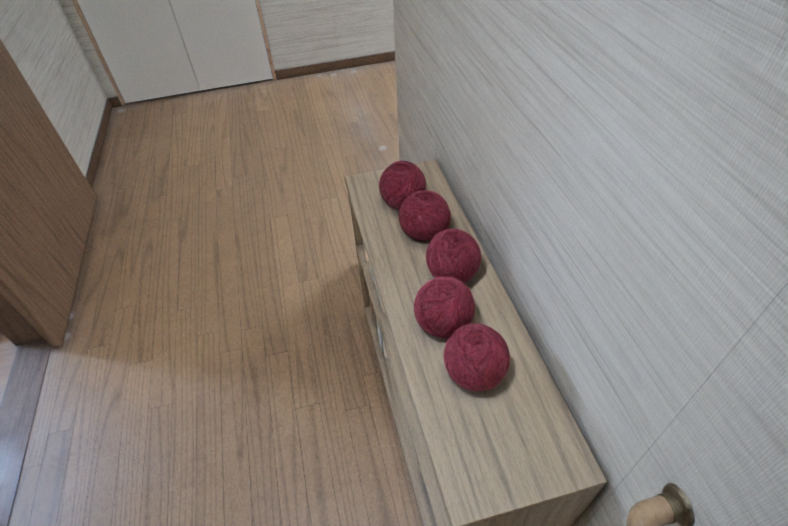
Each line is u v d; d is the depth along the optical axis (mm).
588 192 675
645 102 529
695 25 445
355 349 1690
